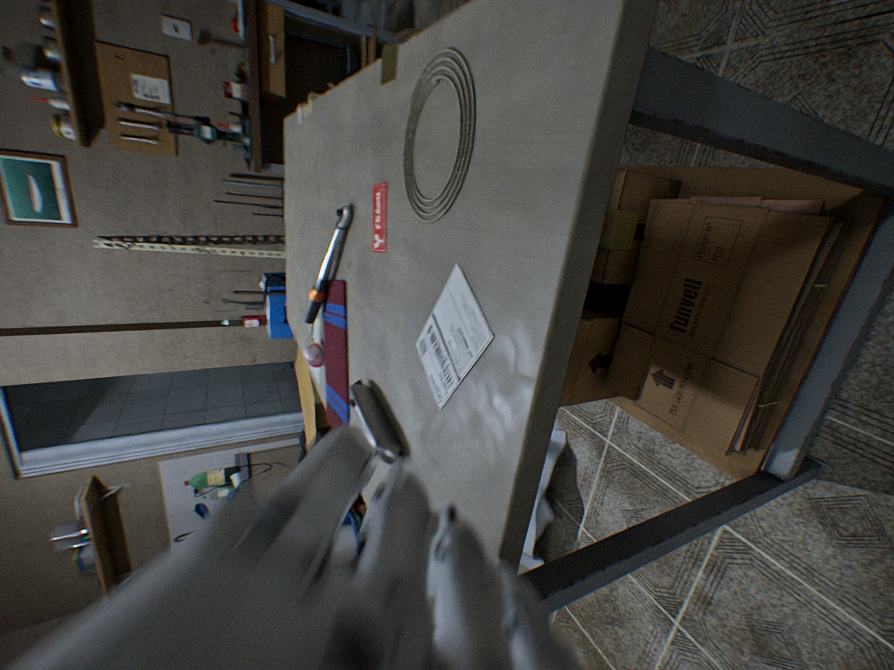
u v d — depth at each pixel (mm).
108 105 1979
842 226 543
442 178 341
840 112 702
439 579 88
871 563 700
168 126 1827
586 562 480
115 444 2490
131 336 2278
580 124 208
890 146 652
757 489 654
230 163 2301
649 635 1099
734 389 645
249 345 2595
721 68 863
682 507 592
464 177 309
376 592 52
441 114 336
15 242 2010
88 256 2159
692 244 689
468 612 73
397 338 455
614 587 1195
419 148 376
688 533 558
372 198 503
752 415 635
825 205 598
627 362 817
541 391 253
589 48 200
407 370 434
